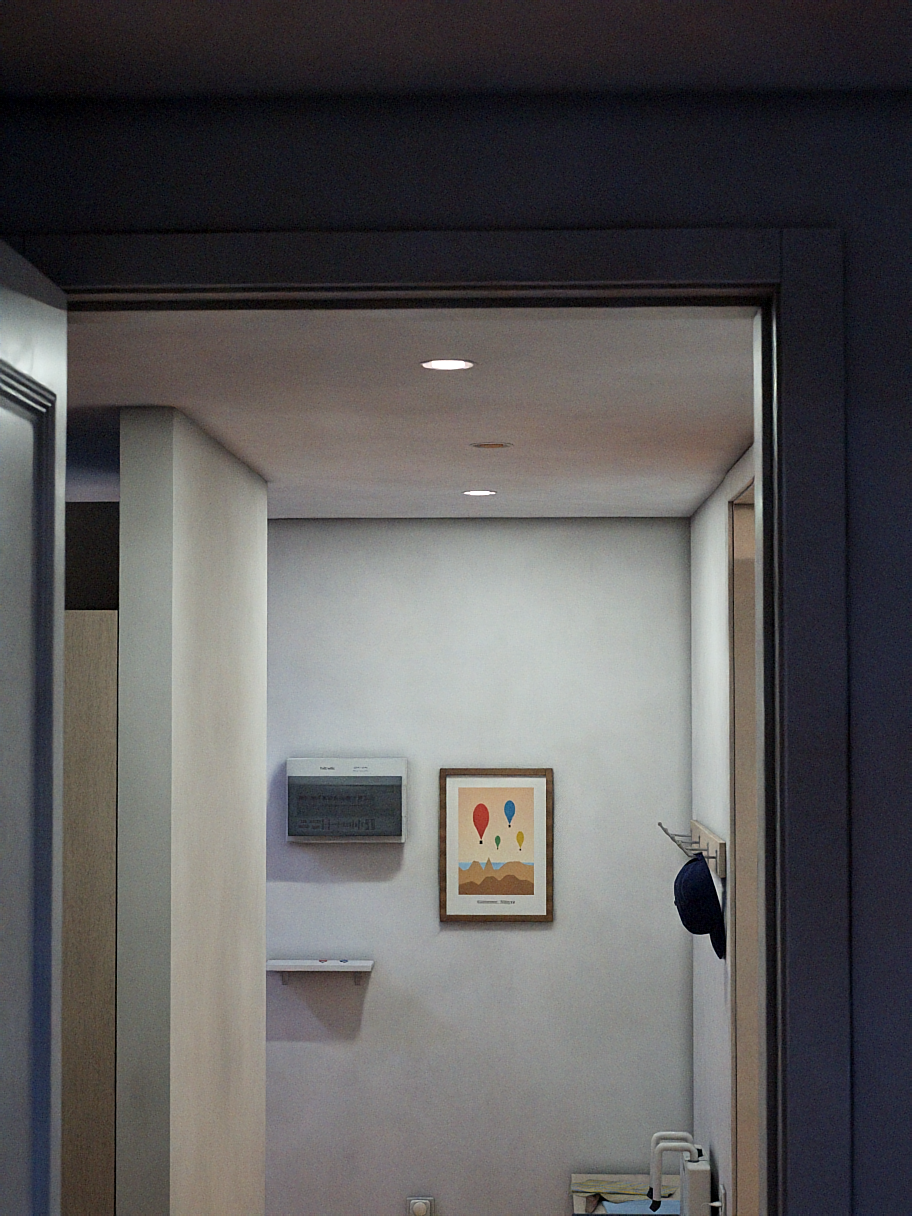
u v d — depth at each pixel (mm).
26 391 2039
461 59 2167
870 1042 2235
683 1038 5929
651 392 3518
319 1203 5945
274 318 2391
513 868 5959
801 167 2281
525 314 2367
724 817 4961
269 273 2283
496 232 2276
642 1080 5928
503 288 2287
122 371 3283
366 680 6009
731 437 4136
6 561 2003
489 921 5946
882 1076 2233
